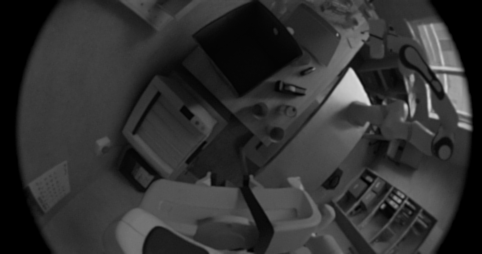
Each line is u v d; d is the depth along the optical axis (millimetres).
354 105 654
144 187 793
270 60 611
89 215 306
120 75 316
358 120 632
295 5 535
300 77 655
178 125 550
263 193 145
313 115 701
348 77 647
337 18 554
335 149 761
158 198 110
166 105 524
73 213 204
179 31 406
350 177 1799
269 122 706
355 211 1486
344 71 679
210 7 396
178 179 1301
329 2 439
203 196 129
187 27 420
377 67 981
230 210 117
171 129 552
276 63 586
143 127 538
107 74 254
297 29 558
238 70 620
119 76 315
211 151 1495
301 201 130
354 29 563
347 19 537
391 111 385
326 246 306
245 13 375
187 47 560
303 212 112
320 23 547
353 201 1676
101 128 376
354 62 1320
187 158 601
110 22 134
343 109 697
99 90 259
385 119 407
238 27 455
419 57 118
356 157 1701
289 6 538
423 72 125
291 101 685
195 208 113
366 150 1694
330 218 418
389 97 881
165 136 558
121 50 242
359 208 1382
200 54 593
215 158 1519
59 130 133
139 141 526
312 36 570
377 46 314
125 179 752
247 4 320
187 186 140
